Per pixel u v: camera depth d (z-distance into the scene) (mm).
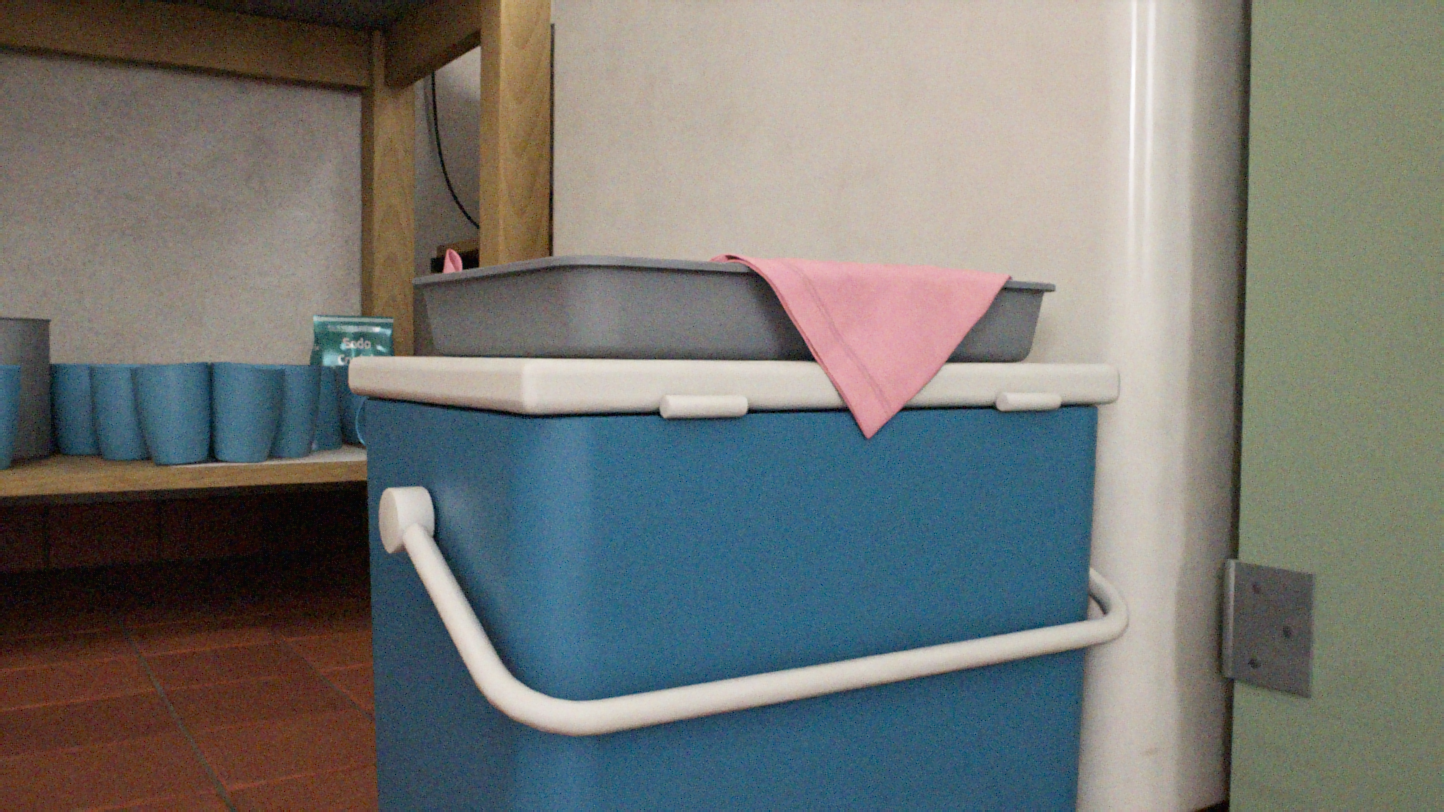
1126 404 734
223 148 1924
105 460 1448
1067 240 762
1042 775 667
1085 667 755
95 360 1835
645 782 528
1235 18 760
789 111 1011
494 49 1533
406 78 1921
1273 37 683
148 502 1877
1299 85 670
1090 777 753
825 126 970
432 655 603
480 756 552
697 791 543
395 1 1806
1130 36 725
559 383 495
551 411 496
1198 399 754
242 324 1950
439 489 585
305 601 1611
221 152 1923
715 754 547
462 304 642
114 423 1432
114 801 881
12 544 1777
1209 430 762
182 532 1906
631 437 514
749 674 555
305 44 1925
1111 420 738
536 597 507
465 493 556
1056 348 771
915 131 880
